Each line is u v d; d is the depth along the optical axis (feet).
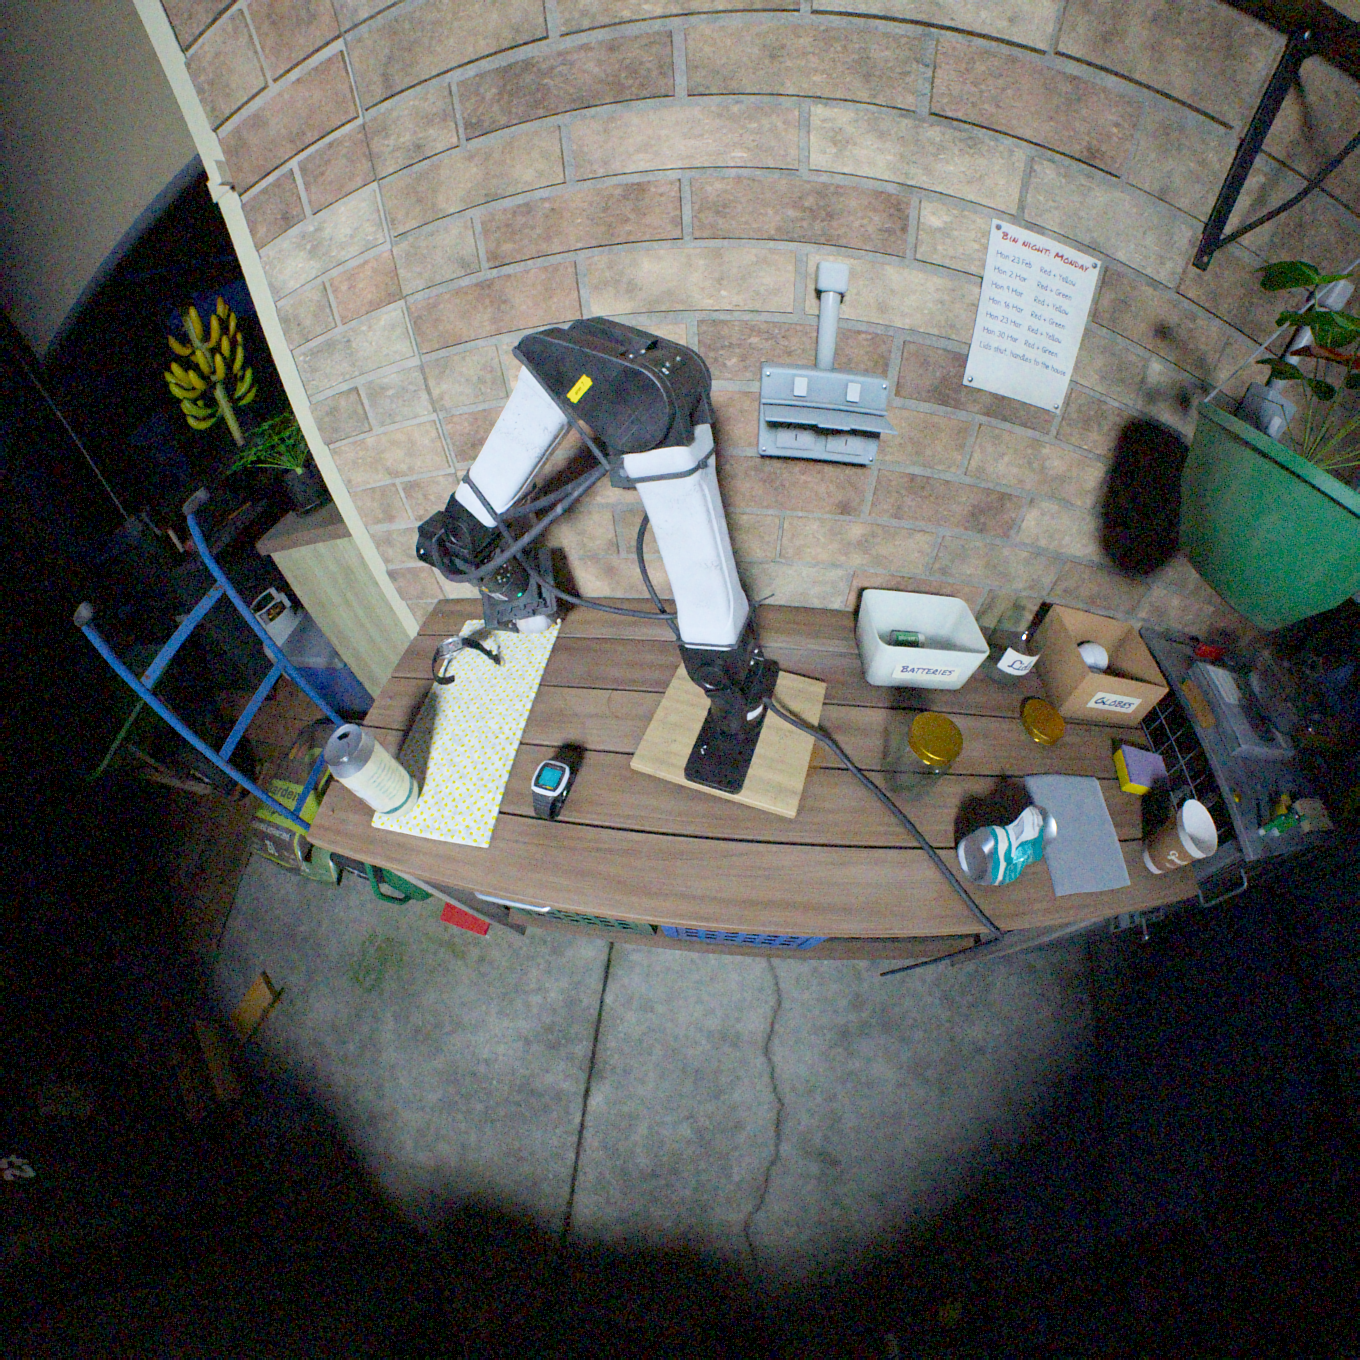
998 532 1.739
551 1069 2.928
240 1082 2.313
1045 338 0.985
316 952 3.393
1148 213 0.439
